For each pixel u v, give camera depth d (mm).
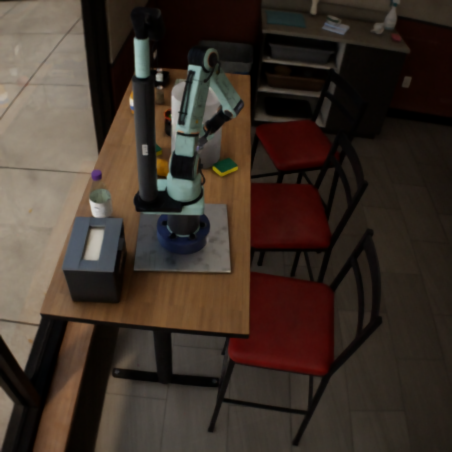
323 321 1579
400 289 2649
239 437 1981
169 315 1229
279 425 2031
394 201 3223
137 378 2125
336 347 2348
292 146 2305
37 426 1659
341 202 3172
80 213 1480
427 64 3652
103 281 1163
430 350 2351
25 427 1608
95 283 1169
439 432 2009
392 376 2234
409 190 3329
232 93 1259
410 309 2546
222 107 1342
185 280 1317
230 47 3665
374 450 1950
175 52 3770
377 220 3068
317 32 3108
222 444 1952
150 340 2314
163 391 2120
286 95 3981
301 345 1501
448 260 2841
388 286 2661
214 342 2332
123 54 2568
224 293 1293
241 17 3506
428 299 2605
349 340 2383
